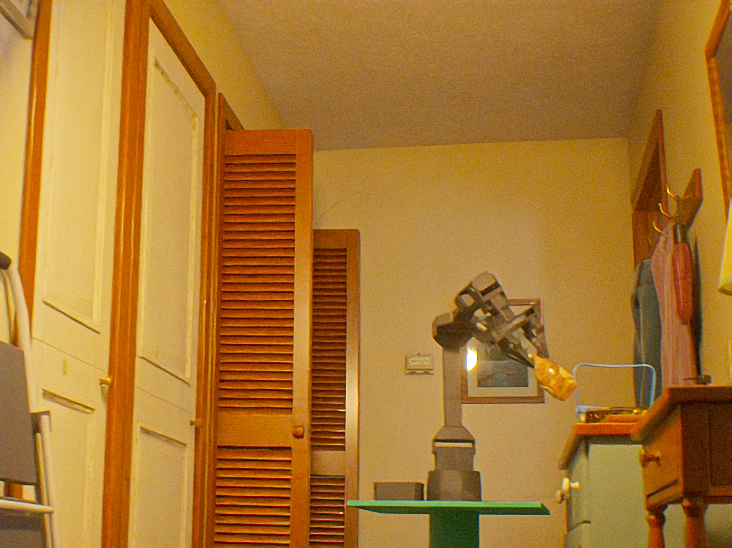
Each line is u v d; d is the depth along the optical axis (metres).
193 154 4.026
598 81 4.957
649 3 4.238
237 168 4.373
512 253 5.610
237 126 4.569
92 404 2.972
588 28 4.470
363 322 5.726
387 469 5.548
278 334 4.212
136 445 3.320
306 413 4.134
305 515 4.060
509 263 5.604
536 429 5.410
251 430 4.153
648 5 4.254
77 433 2.886
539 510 2.853
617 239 5.495
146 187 3.478
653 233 5.213
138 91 3.370
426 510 2.985
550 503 5.324
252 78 4.943
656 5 4.250
